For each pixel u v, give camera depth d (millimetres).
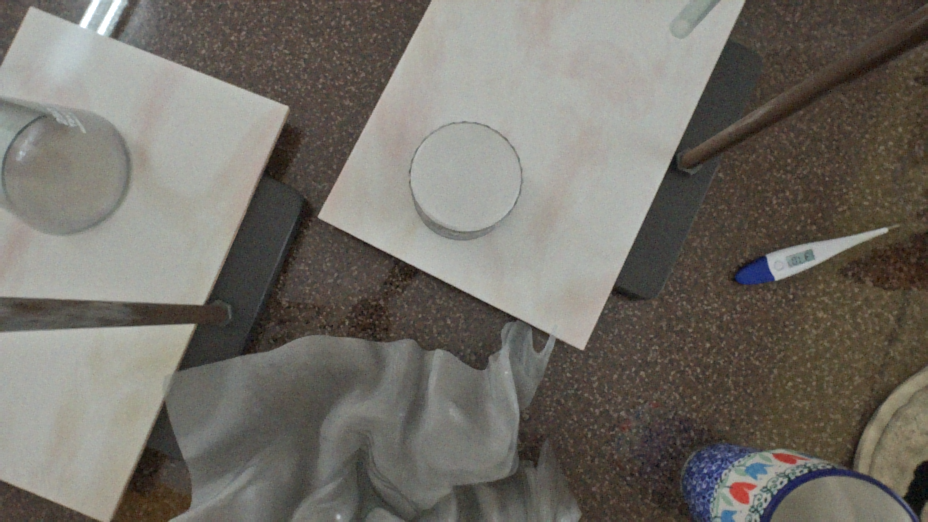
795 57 426
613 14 399
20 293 379
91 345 376
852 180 416
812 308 406
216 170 388
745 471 315
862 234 404
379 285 408
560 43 397
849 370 401
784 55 426
